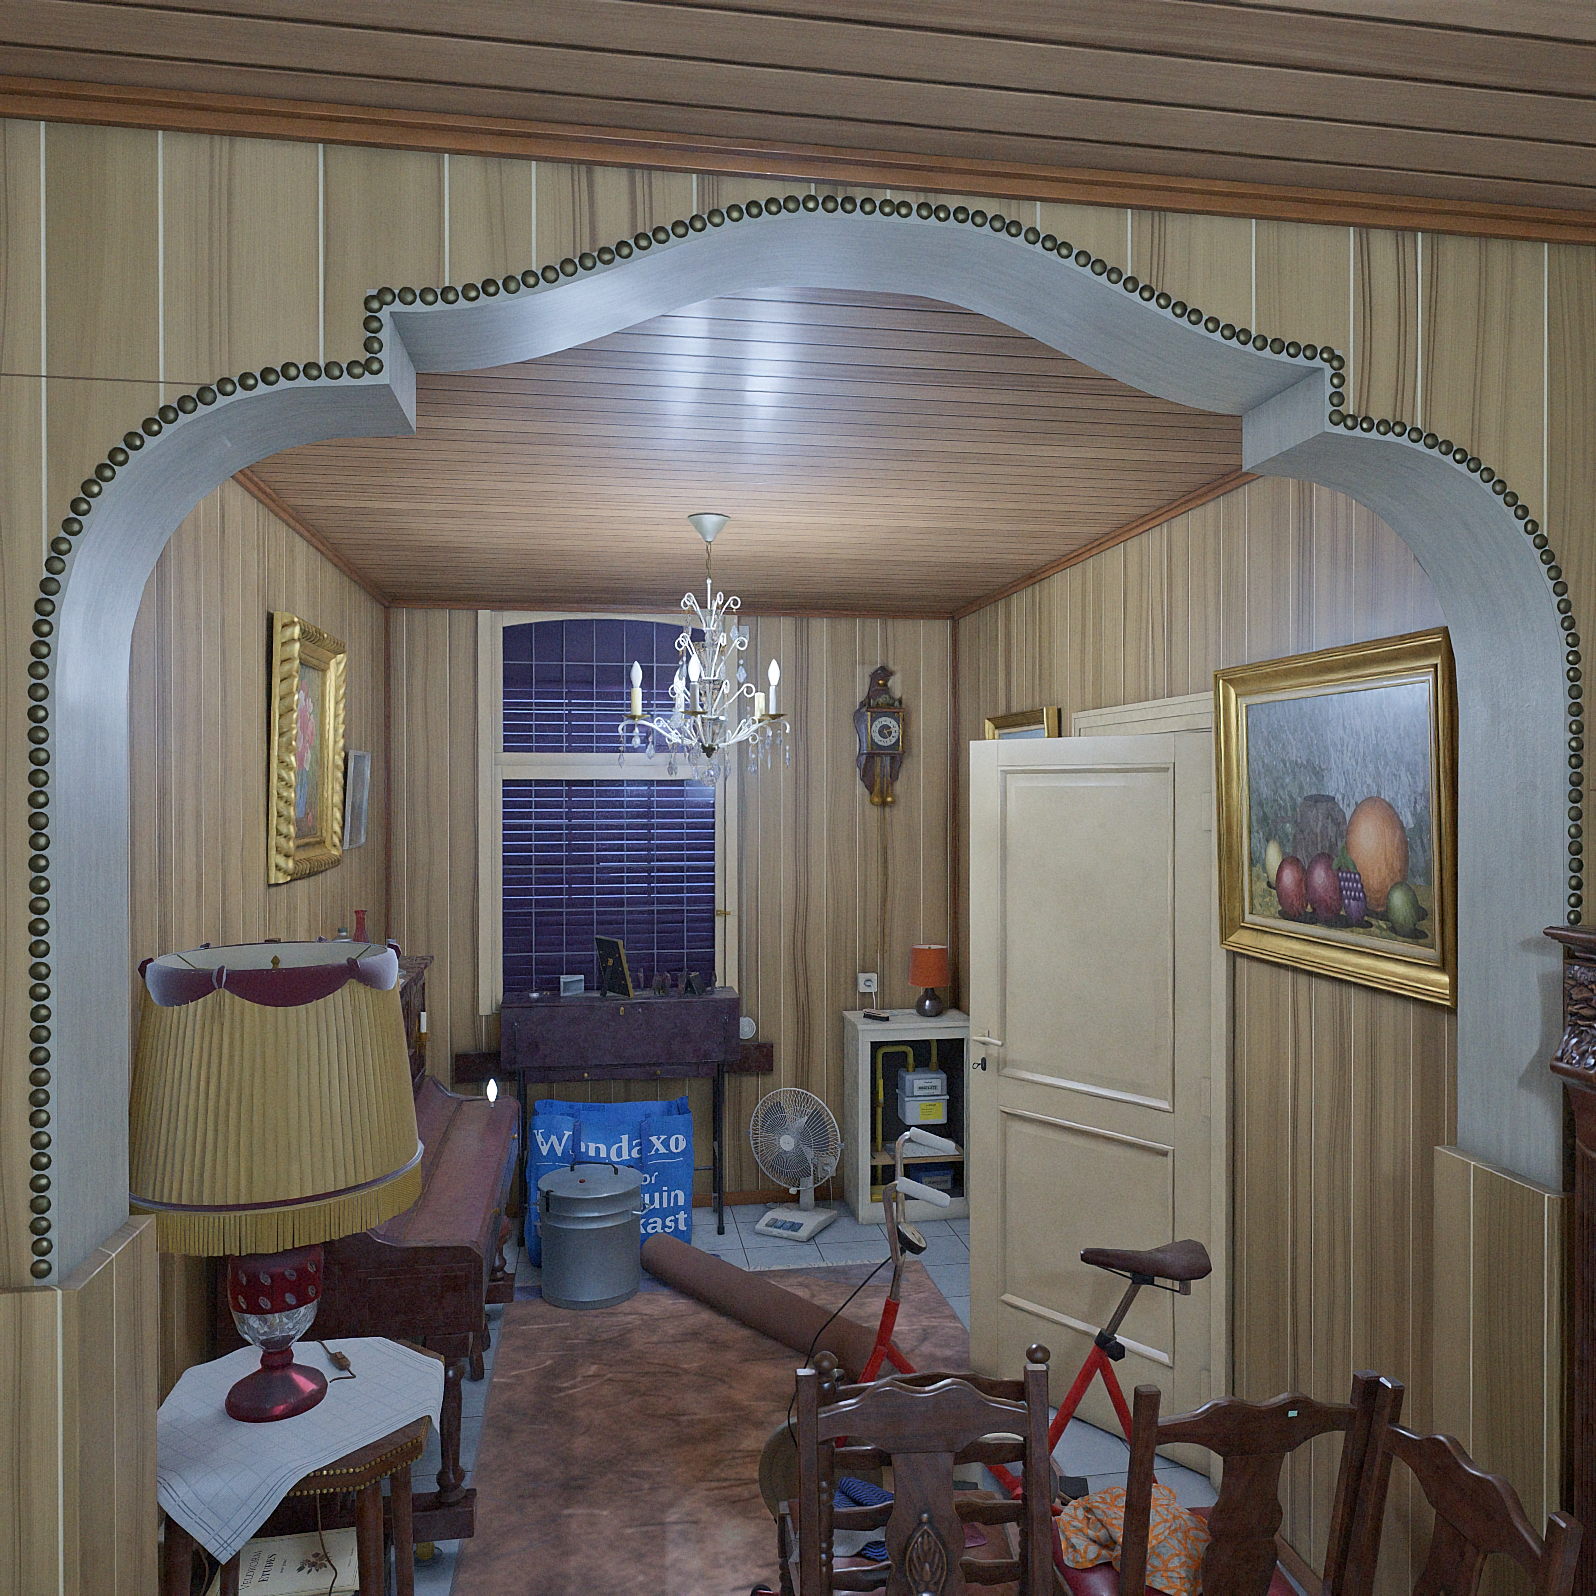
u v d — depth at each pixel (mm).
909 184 1594
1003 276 1727
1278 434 1824
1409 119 1500
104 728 1589
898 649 5695
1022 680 4848
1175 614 3560
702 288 1739
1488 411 1750
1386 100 1458
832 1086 5659
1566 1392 1759
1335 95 1448
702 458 3040
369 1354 2509
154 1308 1683
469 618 5379
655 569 4583
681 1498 3268
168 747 2643
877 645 5679
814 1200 5640
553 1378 3931
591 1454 3483
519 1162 5104
